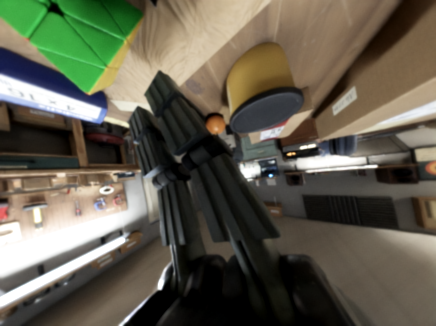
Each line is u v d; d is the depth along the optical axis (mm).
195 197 2602
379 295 683
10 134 829
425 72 78
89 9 62
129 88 131
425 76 78
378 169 1224
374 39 105
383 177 1185
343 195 1451
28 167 596
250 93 103
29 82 89
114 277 1030
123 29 70
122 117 189
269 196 1977
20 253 782
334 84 165
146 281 953
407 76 88
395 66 94
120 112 175
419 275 766
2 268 724
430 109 130
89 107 123
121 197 1336
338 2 79
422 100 105
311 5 79
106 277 1040
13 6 51
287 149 1406
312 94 184
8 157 555
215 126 205
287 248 1146
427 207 1096
